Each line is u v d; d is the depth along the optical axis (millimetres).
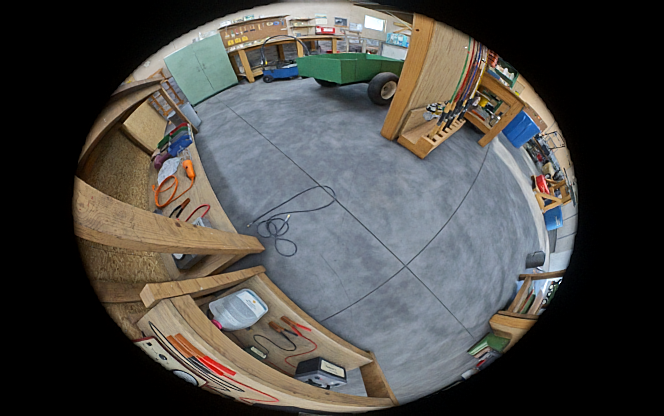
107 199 61
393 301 568
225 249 375
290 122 972
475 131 1009
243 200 763
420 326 489
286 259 658
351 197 754
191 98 1178
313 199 755
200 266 473
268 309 470
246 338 398
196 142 983
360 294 592
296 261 655
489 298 468
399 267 629
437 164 825
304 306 576
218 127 1029
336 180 788
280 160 844
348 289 603
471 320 426
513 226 640
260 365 118
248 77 1336
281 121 983
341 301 583
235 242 462
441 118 526
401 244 667
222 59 806
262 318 452
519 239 589
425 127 855
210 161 879
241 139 934
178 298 151
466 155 868
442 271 602
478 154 884
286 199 758
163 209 569
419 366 304
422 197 747
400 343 452
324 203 747
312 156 847
